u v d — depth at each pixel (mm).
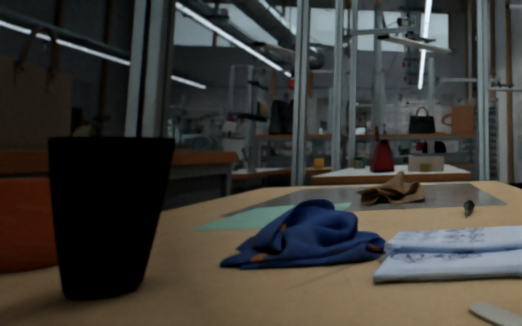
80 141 381
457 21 16251
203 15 7579
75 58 11707
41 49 10636
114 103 13246
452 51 3926
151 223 420
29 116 1241
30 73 1250
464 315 336
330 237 564
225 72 14456
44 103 1298
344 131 5659
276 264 486
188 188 1396
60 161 381
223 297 389
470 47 14752
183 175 1329
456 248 517
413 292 394
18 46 10017
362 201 1104
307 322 328
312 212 609
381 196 1107
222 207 1075
